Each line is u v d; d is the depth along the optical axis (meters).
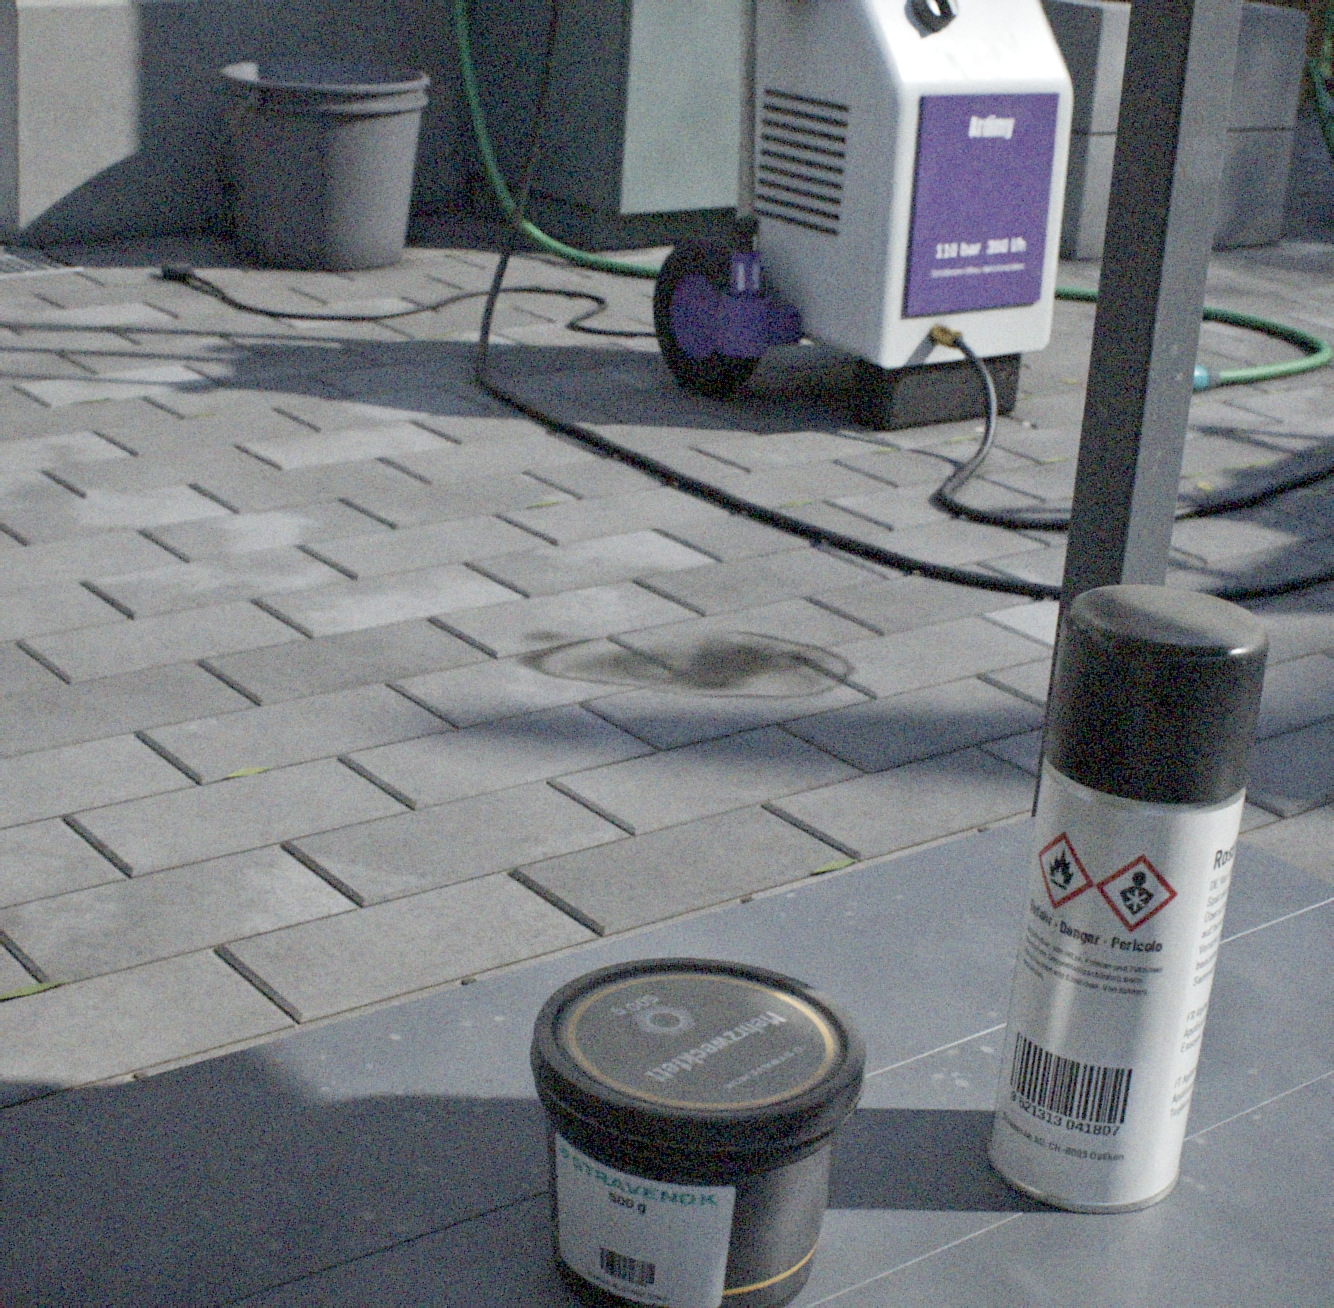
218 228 3.283
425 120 3.432
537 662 1.768
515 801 1.532
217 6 3.168
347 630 1.815
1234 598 2.017
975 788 1.601
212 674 1.717
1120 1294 0.724
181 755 1.566
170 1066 1.196
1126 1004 0.739
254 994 1.273
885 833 1.523
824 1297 0.715
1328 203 4.235
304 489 2.147
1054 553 2.110
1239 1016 0.900
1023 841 1.041
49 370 2.498
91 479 2.136
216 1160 0.764
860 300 2.400
